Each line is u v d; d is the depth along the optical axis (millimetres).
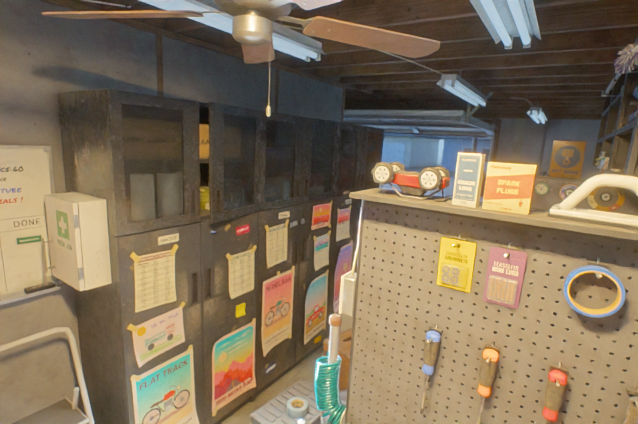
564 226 637
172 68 2251
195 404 2165
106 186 1608
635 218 630
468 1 1653
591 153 5212
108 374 1868
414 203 784
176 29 2183
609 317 671
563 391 703
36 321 1838
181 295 1964
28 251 1752
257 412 2015
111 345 1800
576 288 694
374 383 981
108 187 1599
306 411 2012
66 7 1738
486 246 776
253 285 2441
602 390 692
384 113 4487
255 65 2823
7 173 1638
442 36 2116
